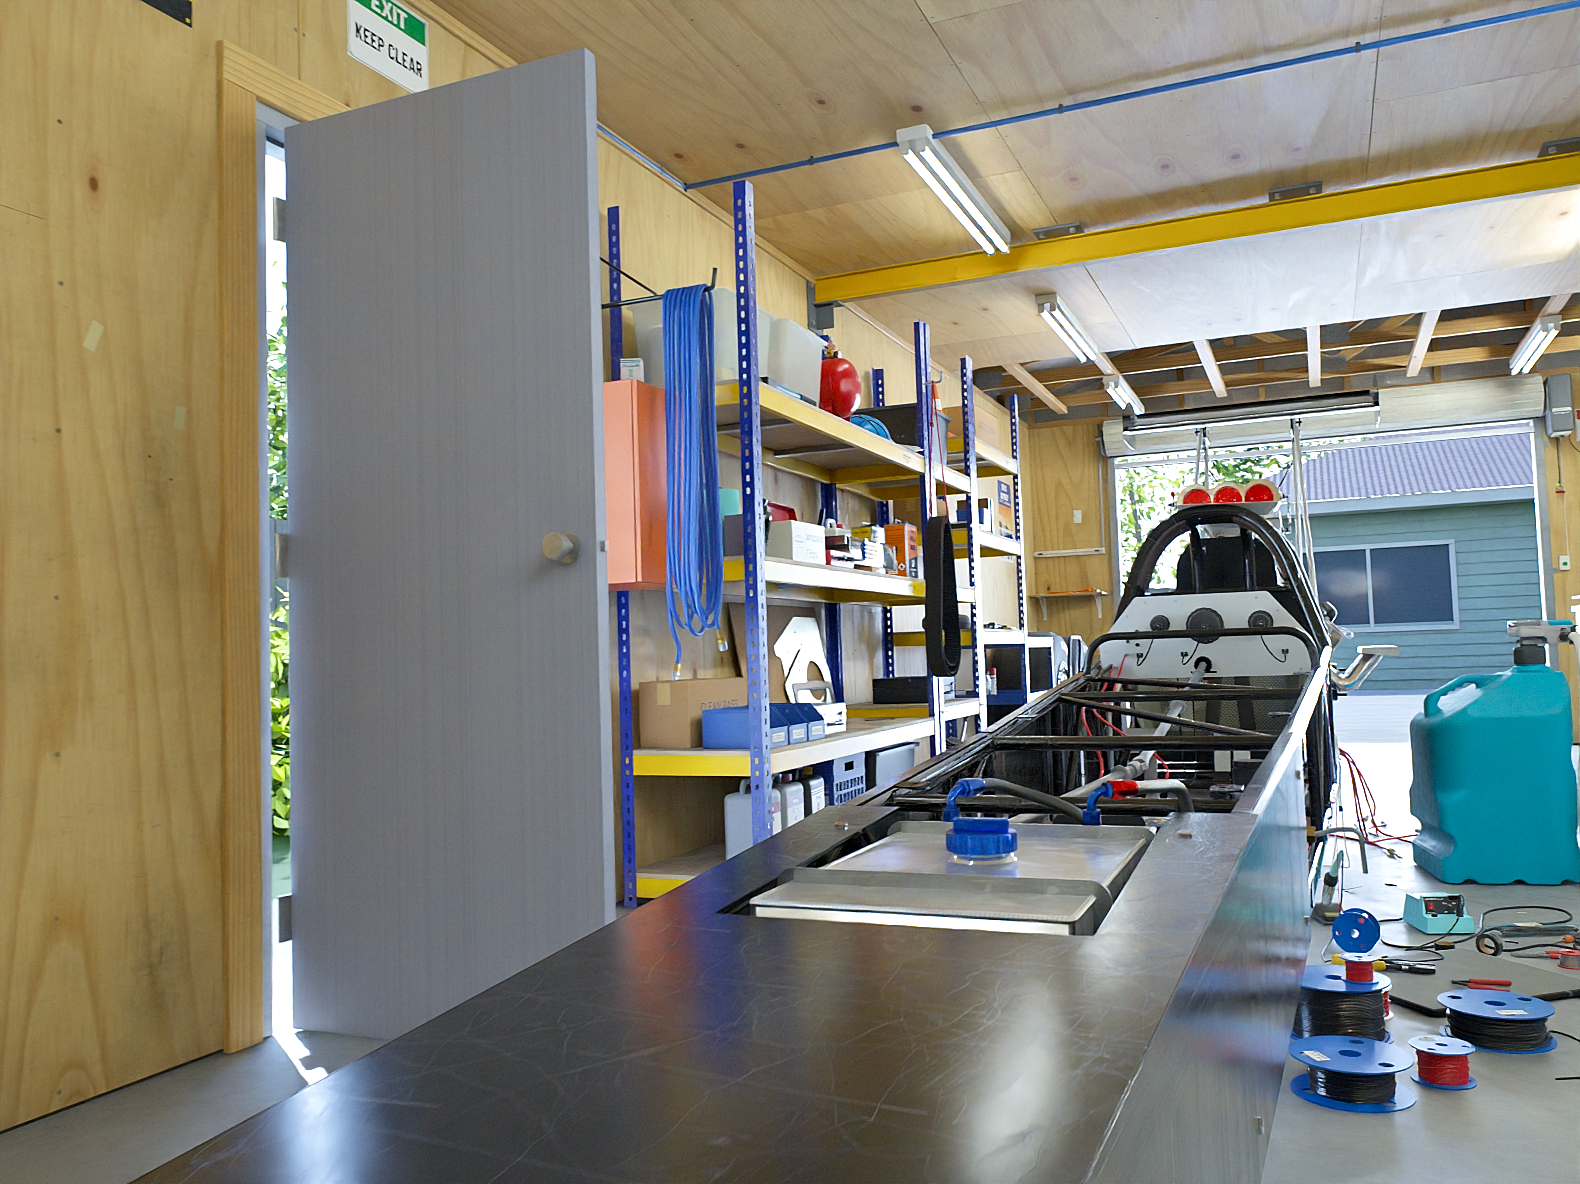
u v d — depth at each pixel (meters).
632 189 4.322
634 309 4.291
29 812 2.205
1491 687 3.961
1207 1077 0.851
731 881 1.086
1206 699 2.732
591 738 2.414
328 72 2.987
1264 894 1.287
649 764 3.938
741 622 4.899
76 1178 1.941
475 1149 0.571
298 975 2.691
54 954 2.234
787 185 4.720
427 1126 0.600
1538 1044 2.319
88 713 2.320
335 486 2.703
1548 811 3.814
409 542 2.615
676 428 3.812
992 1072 0.629
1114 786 1.295
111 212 2.421
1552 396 8.431
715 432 3.687
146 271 2.487
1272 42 3.716
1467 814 3.869
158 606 2.472
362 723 2.647
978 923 0.924
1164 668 3.439
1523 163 4.678
